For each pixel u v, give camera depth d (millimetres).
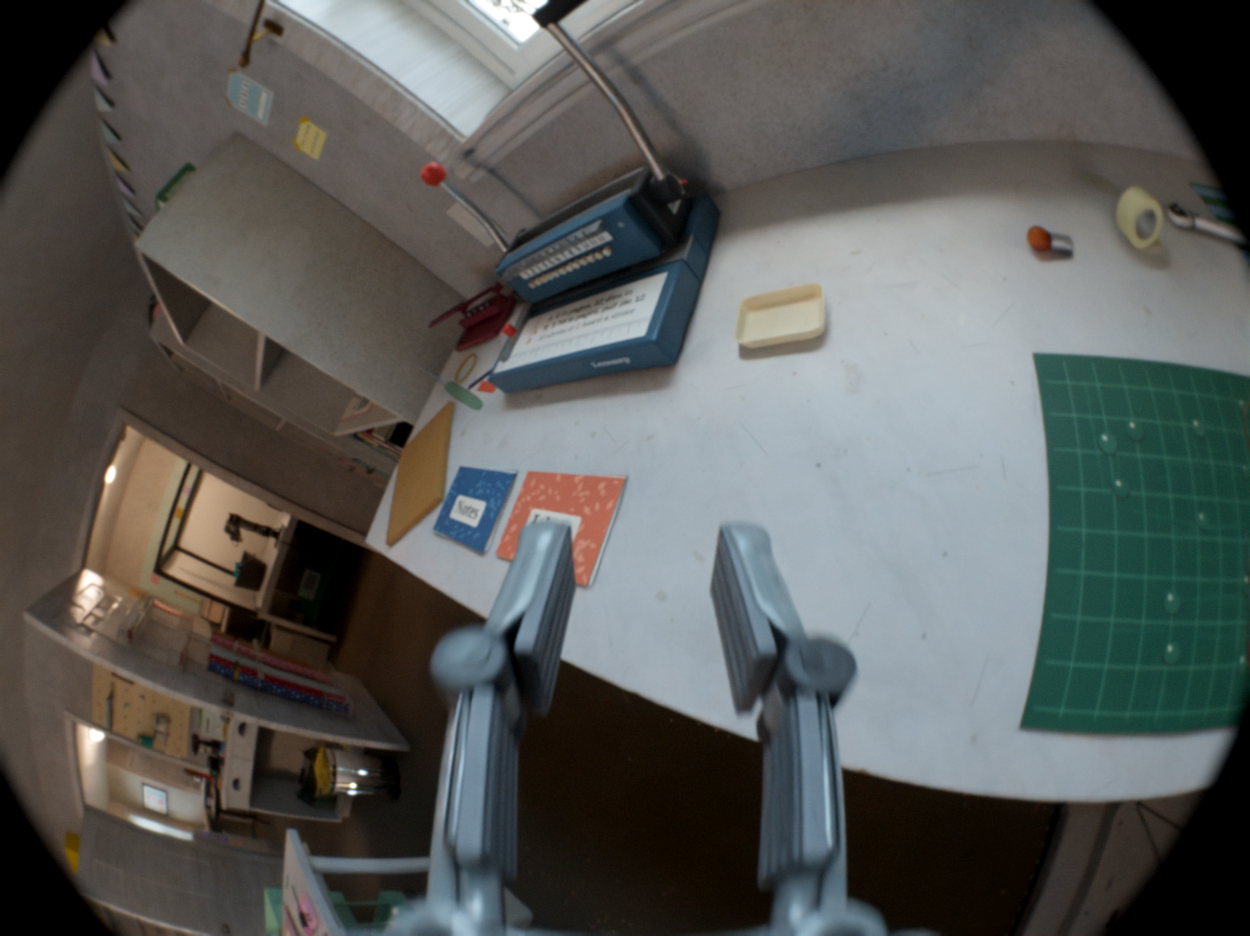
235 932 696
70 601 742
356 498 2399
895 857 556
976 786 128
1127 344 134
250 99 399
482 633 76
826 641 71
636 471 391
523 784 1278
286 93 407
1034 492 172
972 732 146
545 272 524
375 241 787
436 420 744
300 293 683
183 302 787
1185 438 88
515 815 61
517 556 100
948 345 243
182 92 313
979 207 250
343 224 724
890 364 272
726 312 407
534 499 461
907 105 279
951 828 513
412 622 2192
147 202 672
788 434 307
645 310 415
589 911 884
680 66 349
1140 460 117
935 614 191
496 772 55
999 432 200
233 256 558
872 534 237
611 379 477
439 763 1579
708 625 283
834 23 228
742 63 321
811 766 50
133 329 1238
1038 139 204
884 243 312
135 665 854
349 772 1511
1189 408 85
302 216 651
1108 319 148
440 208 693
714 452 345
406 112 464
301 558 3458
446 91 475
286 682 1562
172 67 232
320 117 475
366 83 403
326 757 1506
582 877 968
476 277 886
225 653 1423
